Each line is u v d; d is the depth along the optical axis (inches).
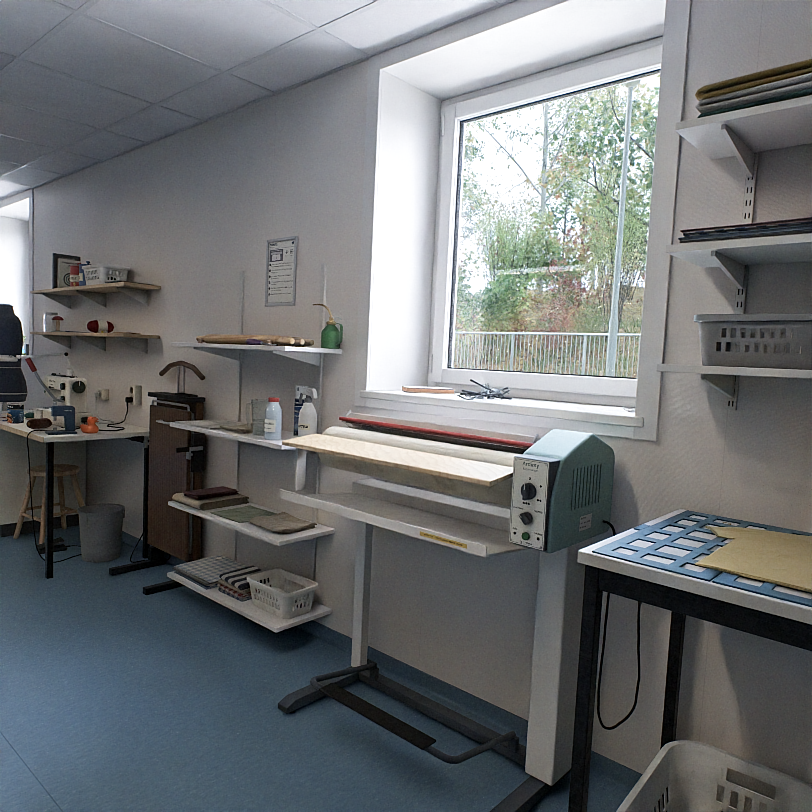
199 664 99.89
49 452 131.10
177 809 68.31
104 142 147.70
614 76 87.82
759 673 65.58
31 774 72.75
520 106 99.08
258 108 119.22
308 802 70.30
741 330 63.43
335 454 78.37
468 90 104.18
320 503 80.47
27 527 163.66
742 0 65.00
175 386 142.02
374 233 99.91
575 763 52.90
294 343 103.49
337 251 105.94
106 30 94.95
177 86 114.11
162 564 144.72
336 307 106.46
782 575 46.61
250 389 123.24
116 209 158.83
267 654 104.24
